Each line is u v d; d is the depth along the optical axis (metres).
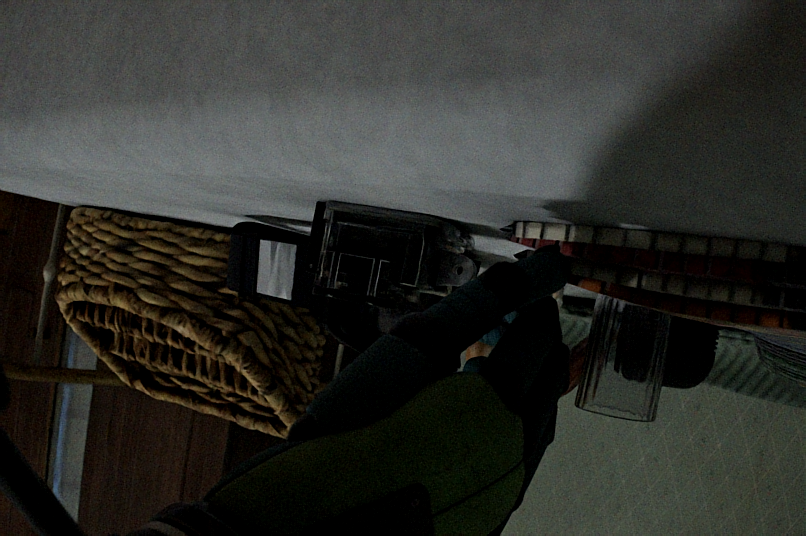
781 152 0.157
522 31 0.197
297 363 0.907
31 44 0.417
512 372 0.229
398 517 0.203
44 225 2.230
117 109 0.334
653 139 0.177
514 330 0.249
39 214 2.272
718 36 0.162
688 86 0.167
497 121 0.205
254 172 0.300
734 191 0.176
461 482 0.213
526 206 0.247
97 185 0.523
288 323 0.888
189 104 0.295
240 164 0.299
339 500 0.196
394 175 0.250
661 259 0.240
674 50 0.169
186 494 1.596
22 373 1.033
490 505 0.223
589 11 0.184
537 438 0.239
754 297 0.227
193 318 0.814
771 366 0.583
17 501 0.135
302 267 0.489
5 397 0.122
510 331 0.250
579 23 0.186
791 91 0.151
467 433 0.213
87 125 0.357
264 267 0.508
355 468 0.199
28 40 0.422
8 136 0.433
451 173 0.233
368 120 0.235
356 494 0.198
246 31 0.273
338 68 0.239
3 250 2.542
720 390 1.479
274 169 0.289
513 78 0.198
